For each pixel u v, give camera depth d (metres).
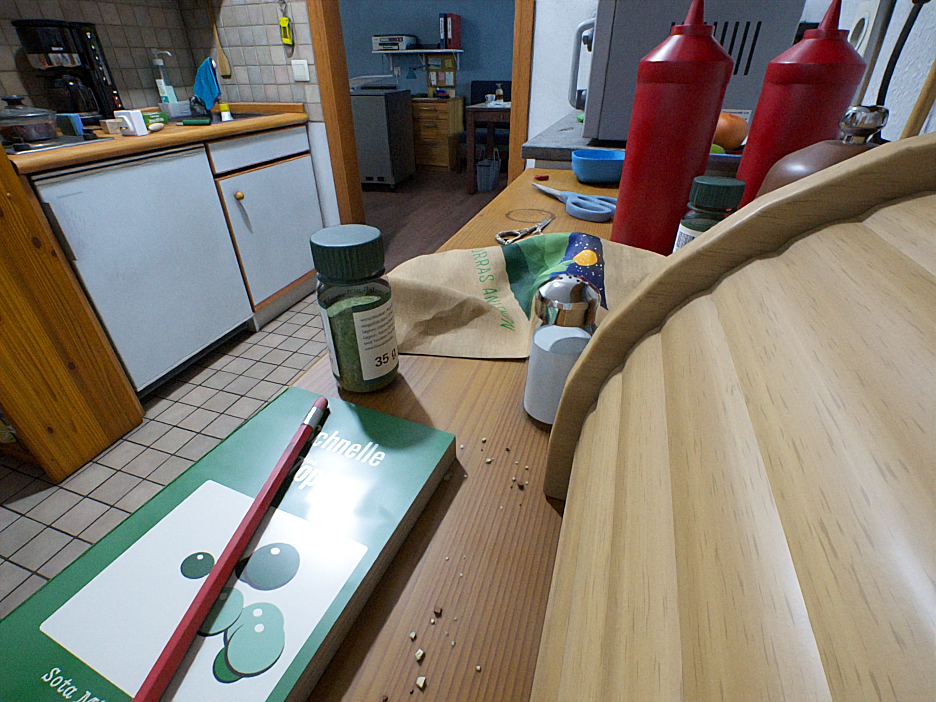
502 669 0.156
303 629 0.152
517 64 1.710
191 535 0.183
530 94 1.762
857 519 0.060
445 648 0.162
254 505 0.188
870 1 0.568
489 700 0.148
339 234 0.249
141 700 0.129
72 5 1.617
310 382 0.300
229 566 0.166
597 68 0.833
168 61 2.001
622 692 0.071
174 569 0.171
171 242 1.558
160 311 1.563
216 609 0.158
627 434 0.124
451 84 5.179
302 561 0.174
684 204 0.428
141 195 1.428
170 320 1.606
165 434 1.495
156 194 1.476
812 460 0.071
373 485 0.206
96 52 1.566
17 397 1.174
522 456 0.242
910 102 0.468
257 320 2.075
